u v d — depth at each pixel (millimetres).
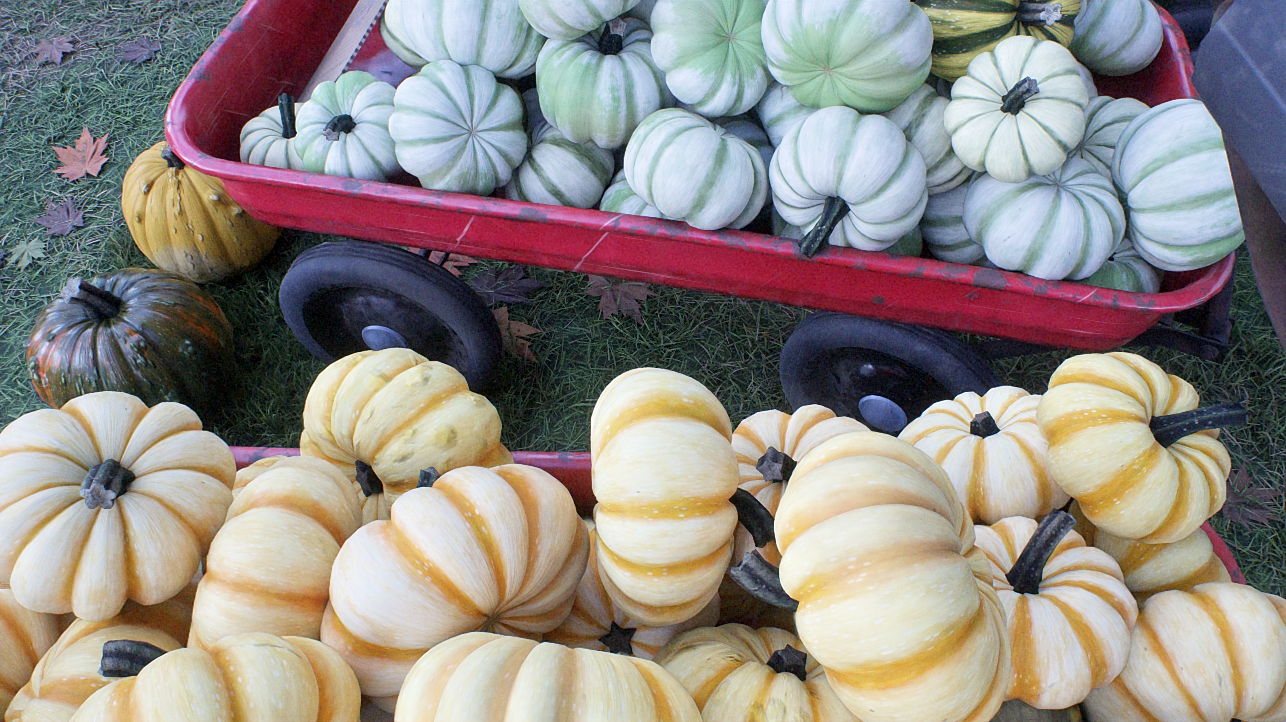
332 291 892
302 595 393
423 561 377
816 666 429
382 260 842
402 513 388
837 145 625
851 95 641
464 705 307
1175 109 634
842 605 331
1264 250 156
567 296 1102
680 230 690
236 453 576
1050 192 648
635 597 398
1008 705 442
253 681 319
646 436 385
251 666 323
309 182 722
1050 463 471
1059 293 659
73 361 861
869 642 325
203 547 416
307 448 511
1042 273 660
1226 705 419
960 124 633
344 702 346
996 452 497
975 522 541
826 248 679
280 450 578
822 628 336
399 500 398
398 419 471
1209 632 428
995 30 646
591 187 768
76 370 861
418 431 466
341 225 799
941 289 709
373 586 369
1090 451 450
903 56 608
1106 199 652
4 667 426
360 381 484
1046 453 495
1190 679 426
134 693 315
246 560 383
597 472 400
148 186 1004
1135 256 719
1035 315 714
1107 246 648
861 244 672
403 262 848
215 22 1425
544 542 400
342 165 738
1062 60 605
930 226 759
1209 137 614
